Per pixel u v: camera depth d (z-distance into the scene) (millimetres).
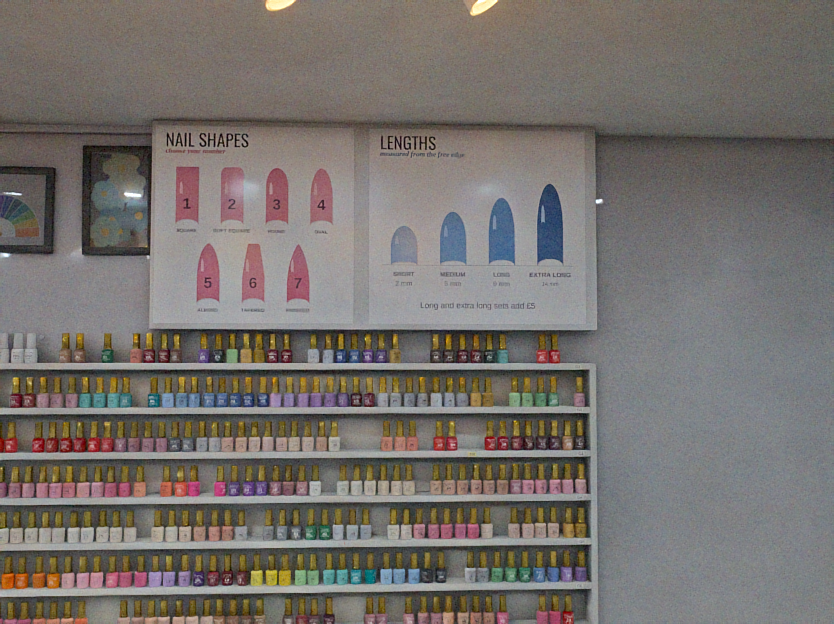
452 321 2209
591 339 2318
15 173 2239
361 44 1664
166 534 2173
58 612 2204
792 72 1825
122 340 2250
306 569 2243
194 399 2190
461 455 2209
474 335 2239
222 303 2180
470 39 1638
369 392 2217
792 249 2360
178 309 2173
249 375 2260
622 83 1900
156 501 2162
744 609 2304
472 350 2236
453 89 1943
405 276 2208
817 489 2331
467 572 2210
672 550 2302
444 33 1607
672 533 2304
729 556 2309
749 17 1530
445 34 1612
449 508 2220
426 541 2194
